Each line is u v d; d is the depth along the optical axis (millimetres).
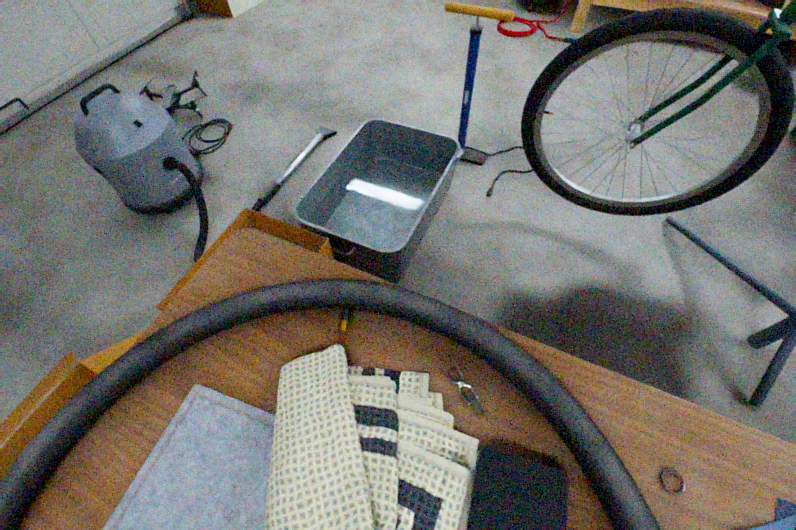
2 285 1404
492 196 1527
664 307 1208
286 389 368
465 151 1669
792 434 975
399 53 2232
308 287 426
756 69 809
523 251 1364
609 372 386
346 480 306
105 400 376
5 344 1259
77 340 1253
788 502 310
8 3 1802
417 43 2292
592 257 1334
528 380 356
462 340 390
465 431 362
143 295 1343
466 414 371
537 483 318
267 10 2704
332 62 2213
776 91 812
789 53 2051
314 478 308
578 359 396
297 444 326
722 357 1106
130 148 1274
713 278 1259
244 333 434
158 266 1415
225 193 1622
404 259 1223
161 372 412
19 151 1891
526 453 348
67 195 1675
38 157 1851
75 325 1287
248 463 354
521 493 314
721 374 1078
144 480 349
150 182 1397
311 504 297
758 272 1262
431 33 2358
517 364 364
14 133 1989
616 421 359
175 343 402
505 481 319
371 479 315
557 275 1299
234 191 1625
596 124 1758
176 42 2492
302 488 304
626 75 1982
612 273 1292
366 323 433
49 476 357
